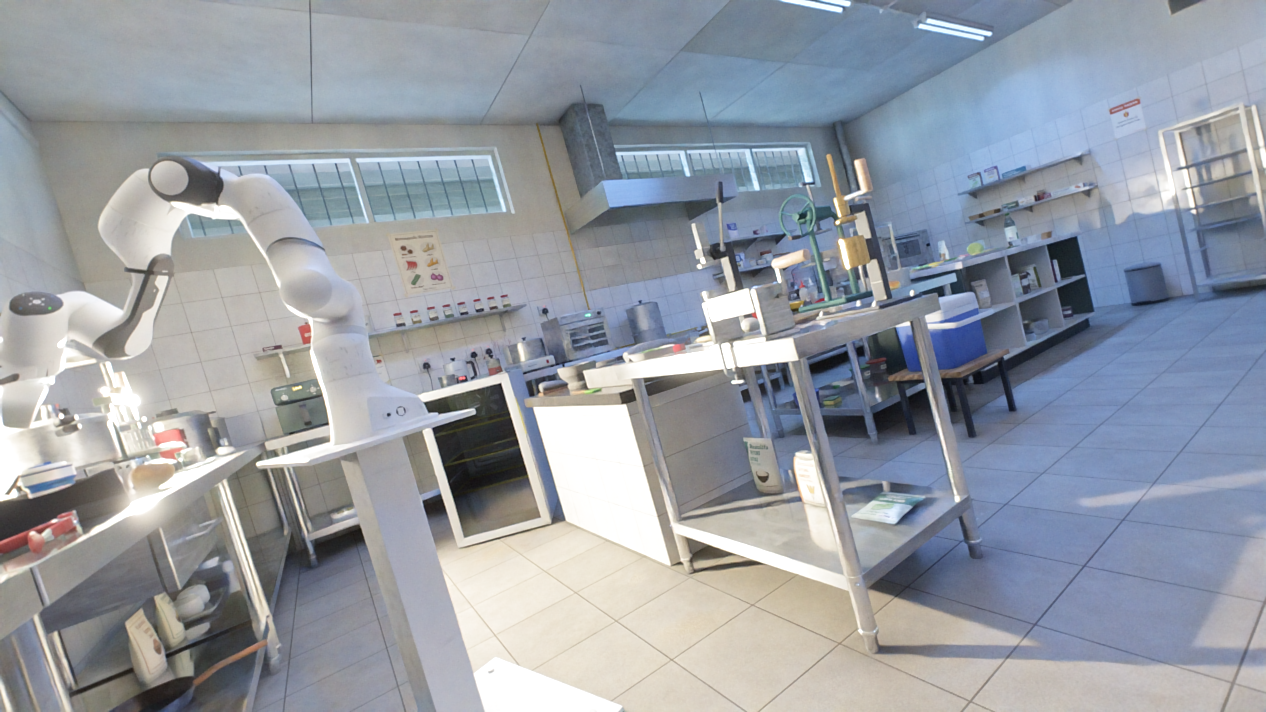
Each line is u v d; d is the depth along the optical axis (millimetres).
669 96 4715
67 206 3023
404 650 1155
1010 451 2176
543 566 2182
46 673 607
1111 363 3105
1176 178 4553
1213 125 4306
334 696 1590
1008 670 1067
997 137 5542
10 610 527
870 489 1662
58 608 945
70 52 2562
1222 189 4354
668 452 1940
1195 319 3684
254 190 1069
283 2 2579
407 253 3959
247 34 2730
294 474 3394
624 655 1436
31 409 1045
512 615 1823
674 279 5252
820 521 1522
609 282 4856
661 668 1343
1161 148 4231
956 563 1481
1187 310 4041
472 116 4188
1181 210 4577
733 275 1954
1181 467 1703
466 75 3596
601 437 2095
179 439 2200
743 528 1605
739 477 2105
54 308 1011
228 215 1135
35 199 2719
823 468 1183
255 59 2930
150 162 3235
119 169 3157
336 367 1095
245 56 2887
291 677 1772
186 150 3333
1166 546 1331
